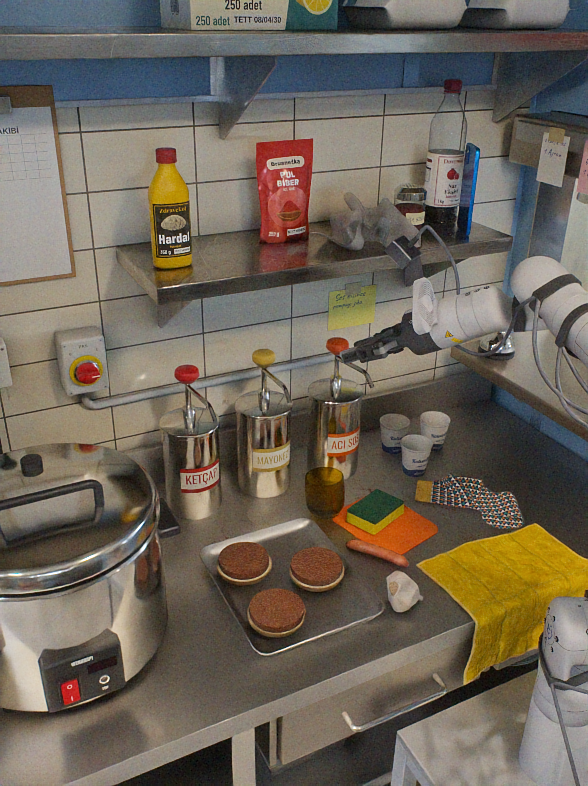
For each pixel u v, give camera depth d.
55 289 1.345
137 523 1.040
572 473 1.662
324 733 1.218
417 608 1.284
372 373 1.768
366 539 1.443
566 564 1.388
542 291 0.985
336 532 1.465
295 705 1.137
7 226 1.256
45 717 1.079
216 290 1.216
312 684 1.138
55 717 1.079
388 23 1.197
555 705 1.044
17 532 1.005
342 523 1.486
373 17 1.222
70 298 1.364
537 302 0.981
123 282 1.397
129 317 1.432
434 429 1.696
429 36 1.163
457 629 1.248
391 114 1.501
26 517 1.029
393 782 1.289
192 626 1.239
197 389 1.569
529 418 1.876
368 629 1.239
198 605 1.283
